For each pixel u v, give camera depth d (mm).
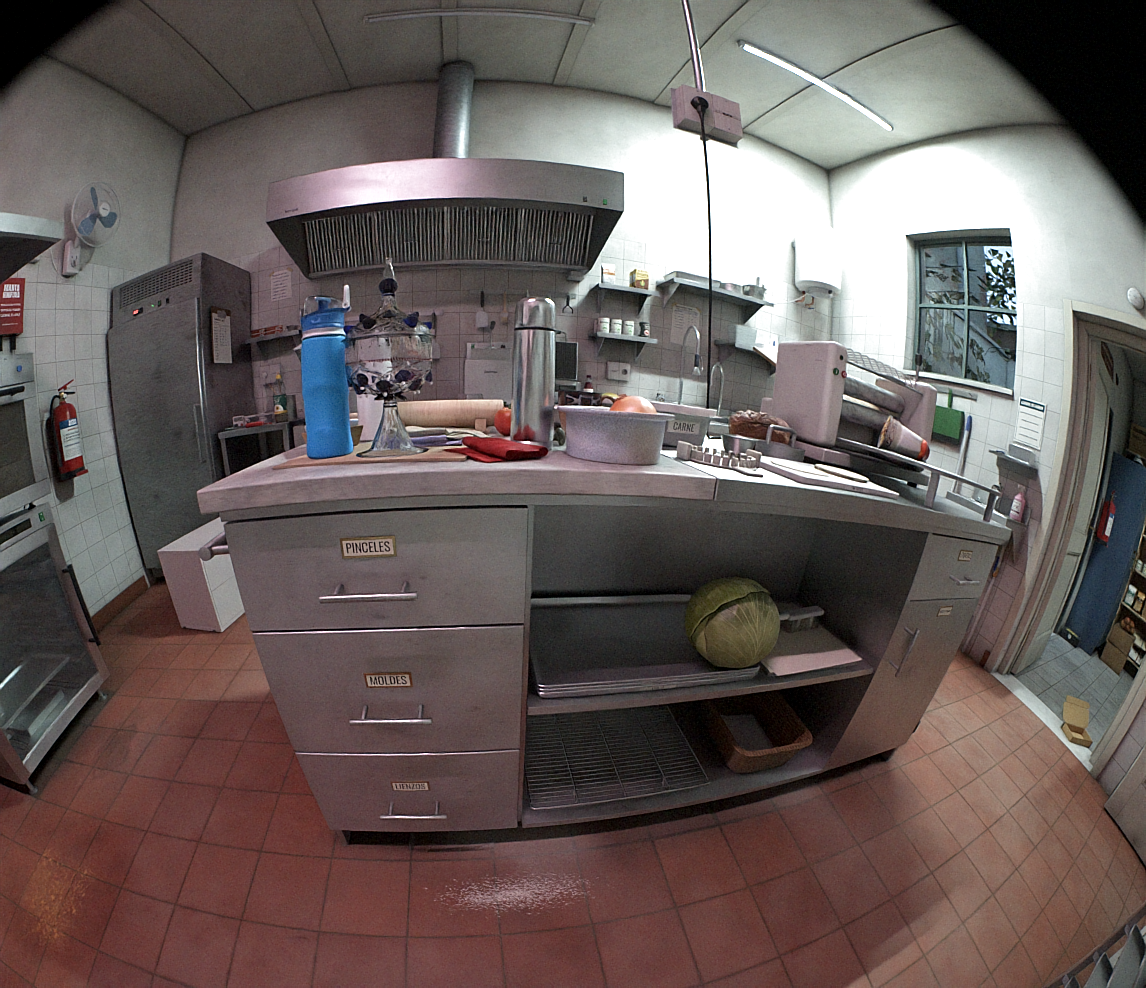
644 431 555
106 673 1242
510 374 2100
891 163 1108
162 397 1682
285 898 773
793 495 569
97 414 1527
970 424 1463
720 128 490
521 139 1705
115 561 1848
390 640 638
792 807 1016
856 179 1488
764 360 2570
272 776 1093
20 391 622
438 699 702
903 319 1723
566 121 1635
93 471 1583
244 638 1733
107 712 1199
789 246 2107
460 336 2378
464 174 1353
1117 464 989
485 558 592
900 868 757
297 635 616
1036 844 603
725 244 2131
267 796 1028
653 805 942
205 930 646
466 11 699
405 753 761
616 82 1357
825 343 762
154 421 1733
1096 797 577
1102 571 1348
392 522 552
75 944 459
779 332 2462
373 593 557
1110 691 1076
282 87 1077
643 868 902
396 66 1154
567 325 2403
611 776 992
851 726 916
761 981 605
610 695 772
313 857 886
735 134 495
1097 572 1410
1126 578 1123
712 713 1101
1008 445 1232
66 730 1061
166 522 2020
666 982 643
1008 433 1212
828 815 970
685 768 1041
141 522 1986
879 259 1698
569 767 1021
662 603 1055
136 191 1086
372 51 957
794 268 2198
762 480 570
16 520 758
